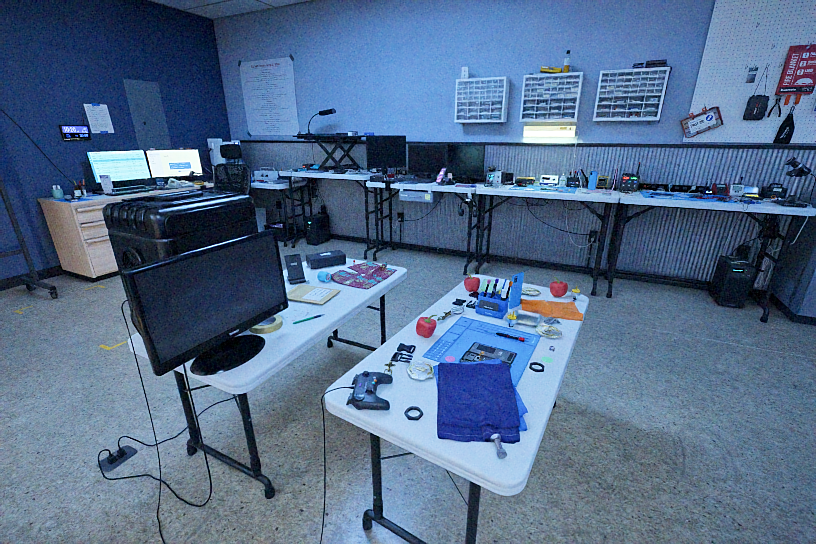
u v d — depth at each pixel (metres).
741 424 1.831
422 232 4.488
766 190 2.913
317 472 1.573
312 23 4.274
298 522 1.369
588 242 3.726
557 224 3.801
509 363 1.244
